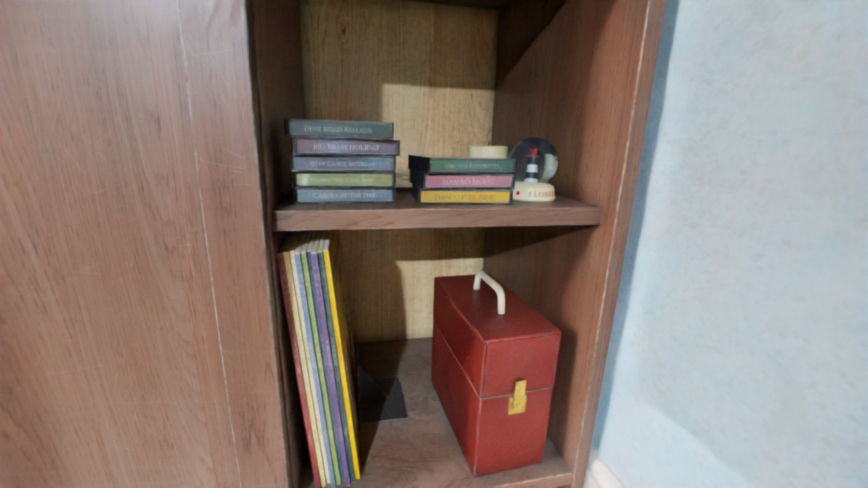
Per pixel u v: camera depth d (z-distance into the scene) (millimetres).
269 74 367
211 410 378
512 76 655
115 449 367
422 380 693
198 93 299
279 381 385
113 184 308
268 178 352
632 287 443
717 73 331
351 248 759
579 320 482
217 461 394
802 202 271
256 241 338
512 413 476
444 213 393
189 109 306
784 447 285
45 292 318
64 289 320
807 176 267
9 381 330
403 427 577
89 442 360
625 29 386
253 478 402
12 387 332
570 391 506
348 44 661
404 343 818
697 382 360
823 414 260
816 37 258
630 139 389
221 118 307
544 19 543
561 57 504
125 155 304
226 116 307
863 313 238
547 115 545
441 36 690
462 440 529
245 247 338
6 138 284
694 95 355
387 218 381
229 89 303
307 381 430
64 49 278
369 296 794
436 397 648
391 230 766
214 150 312
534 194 458
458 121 737
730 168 323
